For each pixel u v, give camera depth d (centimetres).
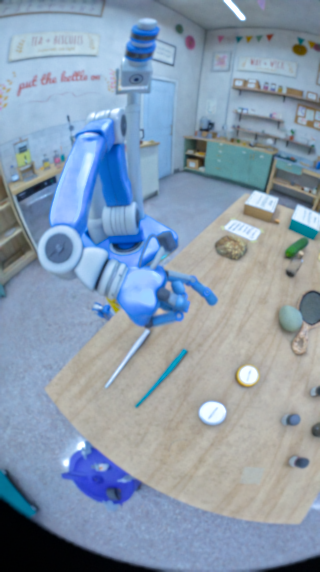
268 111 287.9
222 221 82.7
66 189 21.8
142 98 219.0
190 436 23.0
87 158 24.7
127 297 22.9
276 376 34.2
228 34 203.3
